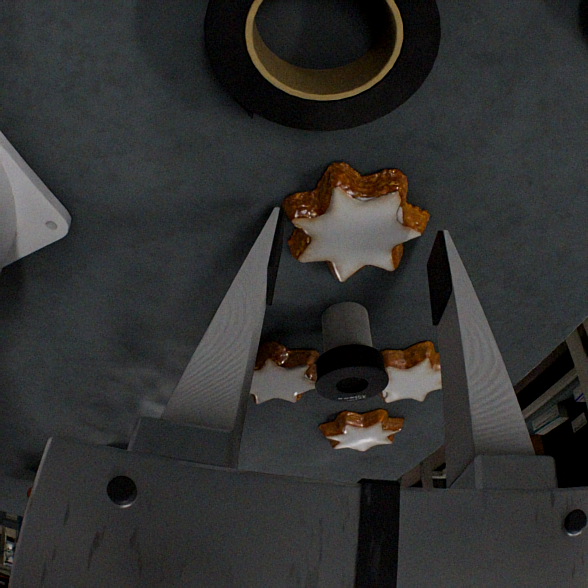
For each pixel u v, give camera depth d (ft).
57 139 0.545
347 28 0.461
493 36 0.457
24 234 0.639
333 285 0.776
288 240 0.692
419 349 0.902
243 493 0.303
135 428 0.387
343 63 0.494
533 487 0.365
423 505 0.303
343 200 0.604
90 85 0.494
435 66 0.494
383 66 0.437
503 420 0.424
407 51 0.421
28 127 0.525
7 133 0.526
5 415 1.134
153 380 0.985
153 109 0.528
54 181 0.595
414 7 0.383
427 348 0.896
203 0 0.429
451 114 0.542
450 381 0.504
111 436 1.207
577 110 0.522
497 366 0.466
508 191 0.633
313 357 0.903
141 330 0.852
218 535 0.283
